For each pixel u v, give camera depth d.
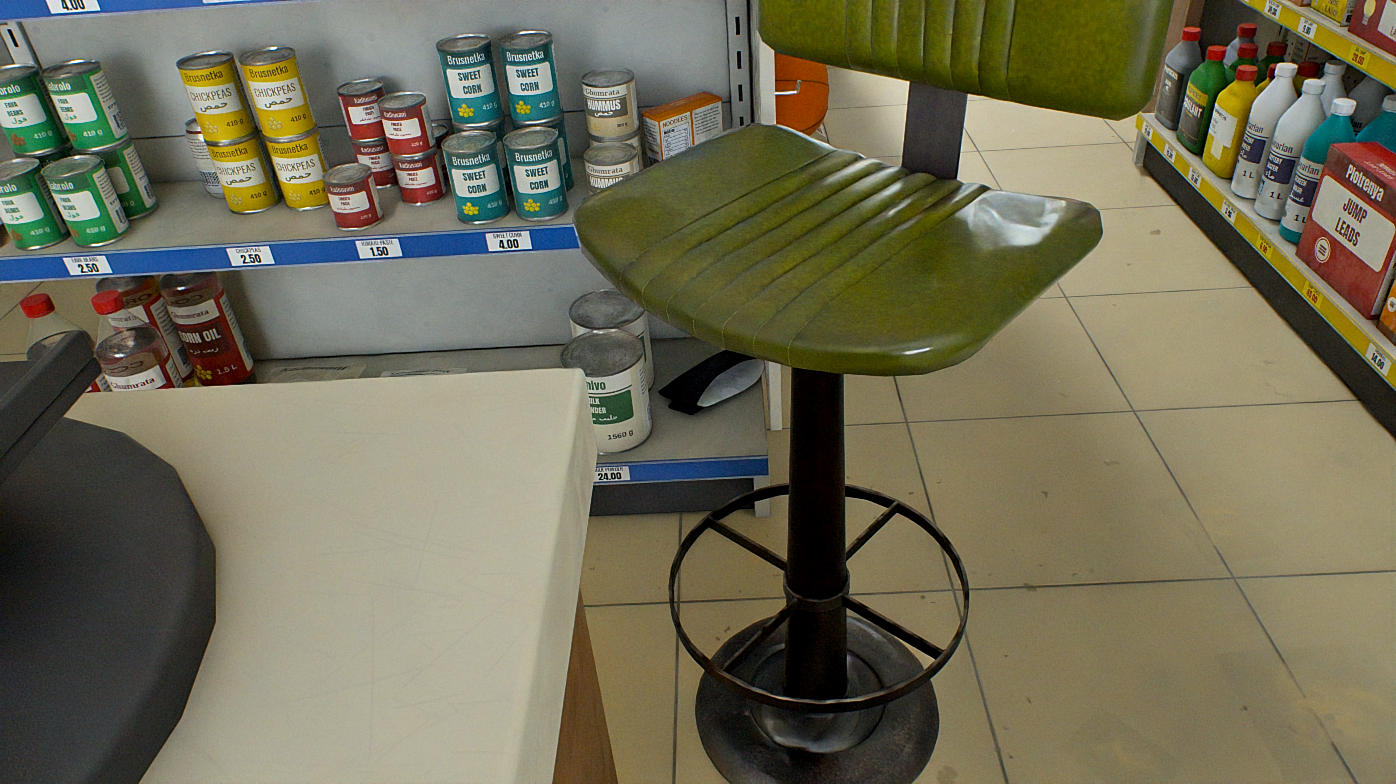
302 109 1.394
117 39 1.461
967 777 1.182
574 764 0.315
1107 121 2.830
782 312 0.762
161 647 0.203
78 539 0.229
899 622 1.382
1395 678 1.256
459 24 1.448
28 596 0.213
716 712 1.254
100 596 0.214
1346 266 1.718
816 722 1.219
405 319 1.743
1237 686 1.262
